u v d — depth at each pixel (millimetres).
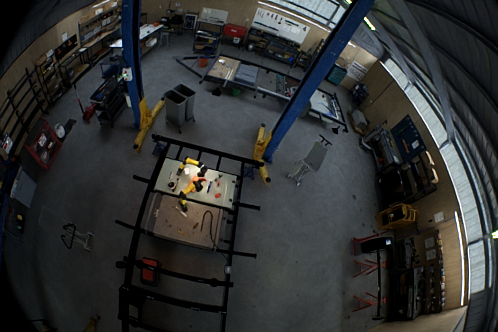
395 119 5598
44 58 1271
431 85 3244
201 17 5811
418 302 2531
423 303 2515
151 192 2429
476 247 1831
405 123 5085
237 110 4741
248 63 5399
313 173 4549
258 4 5408
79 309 1115
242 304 2503
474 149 1970
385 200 4641
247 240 3159
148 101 3872
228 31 6055
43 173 1808
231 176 3077
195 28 5890
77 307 1110
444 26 887
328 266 3387
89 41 3022
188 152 3622
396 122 5536
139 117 3222
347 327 2677
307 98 2737
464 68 1039
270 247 3232
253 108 5000
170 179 2649
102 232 2164
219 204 2756
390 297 3356
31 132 1273
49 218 1150
